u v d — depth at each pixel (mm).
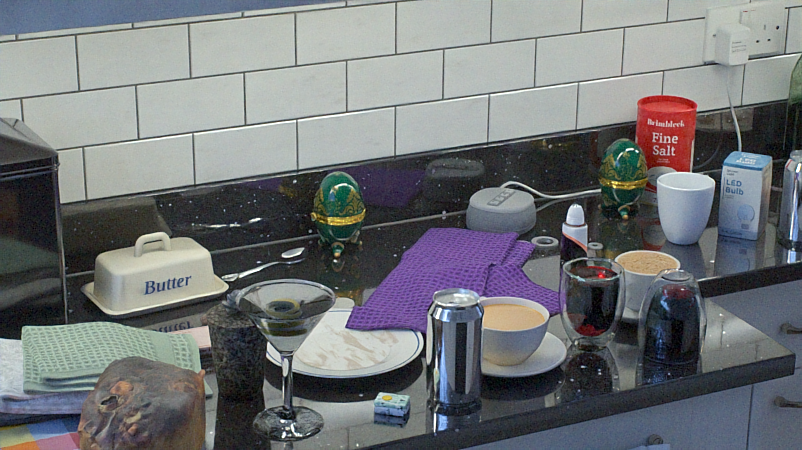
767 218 2461
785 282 2349
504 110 2506
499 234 2412
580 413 1949
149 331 2022
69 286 2247
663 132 2509
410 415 1906
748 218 2412
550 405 1932
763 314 2385
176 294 2183
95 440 1709
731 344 2090
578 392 1963
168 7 1874
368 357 2035
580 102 2560
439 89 2446
